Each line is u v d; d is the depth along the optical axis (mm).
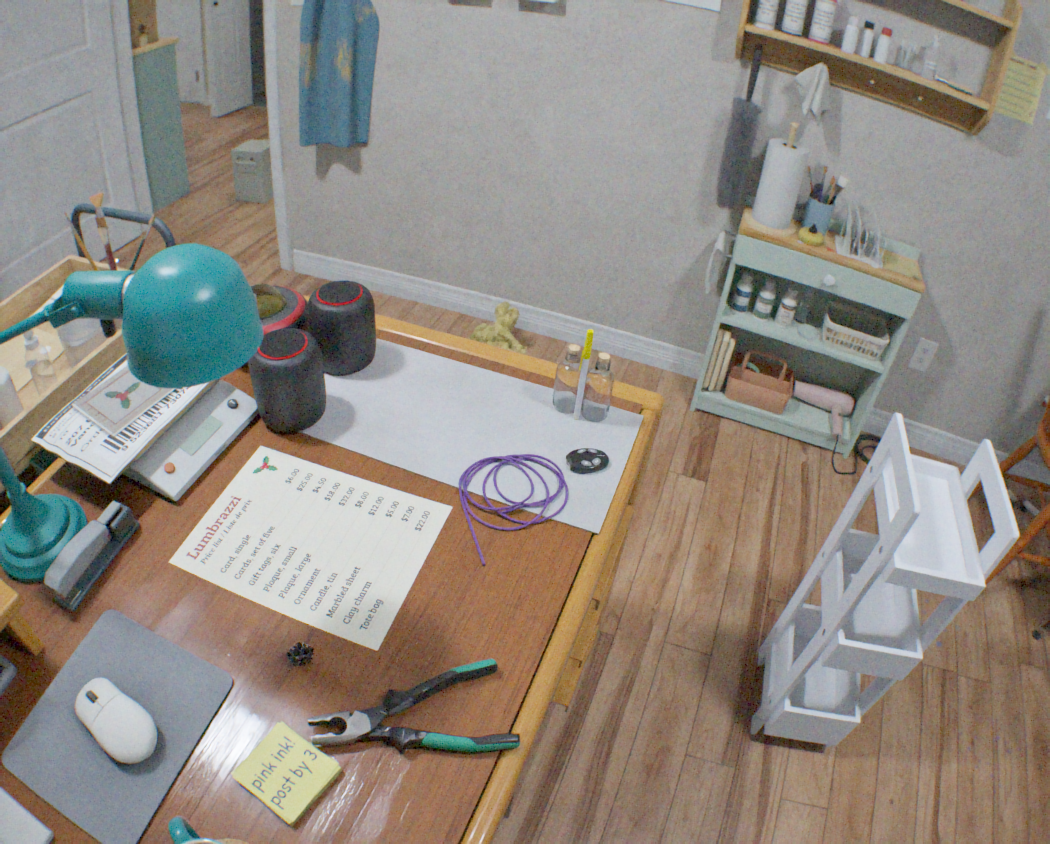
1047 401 1669
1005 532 881
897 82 1514
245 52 4231
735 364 2225
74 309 459
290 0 1923
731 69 1682
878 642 1142
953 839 1144
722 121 1787
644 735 1360
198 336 461
